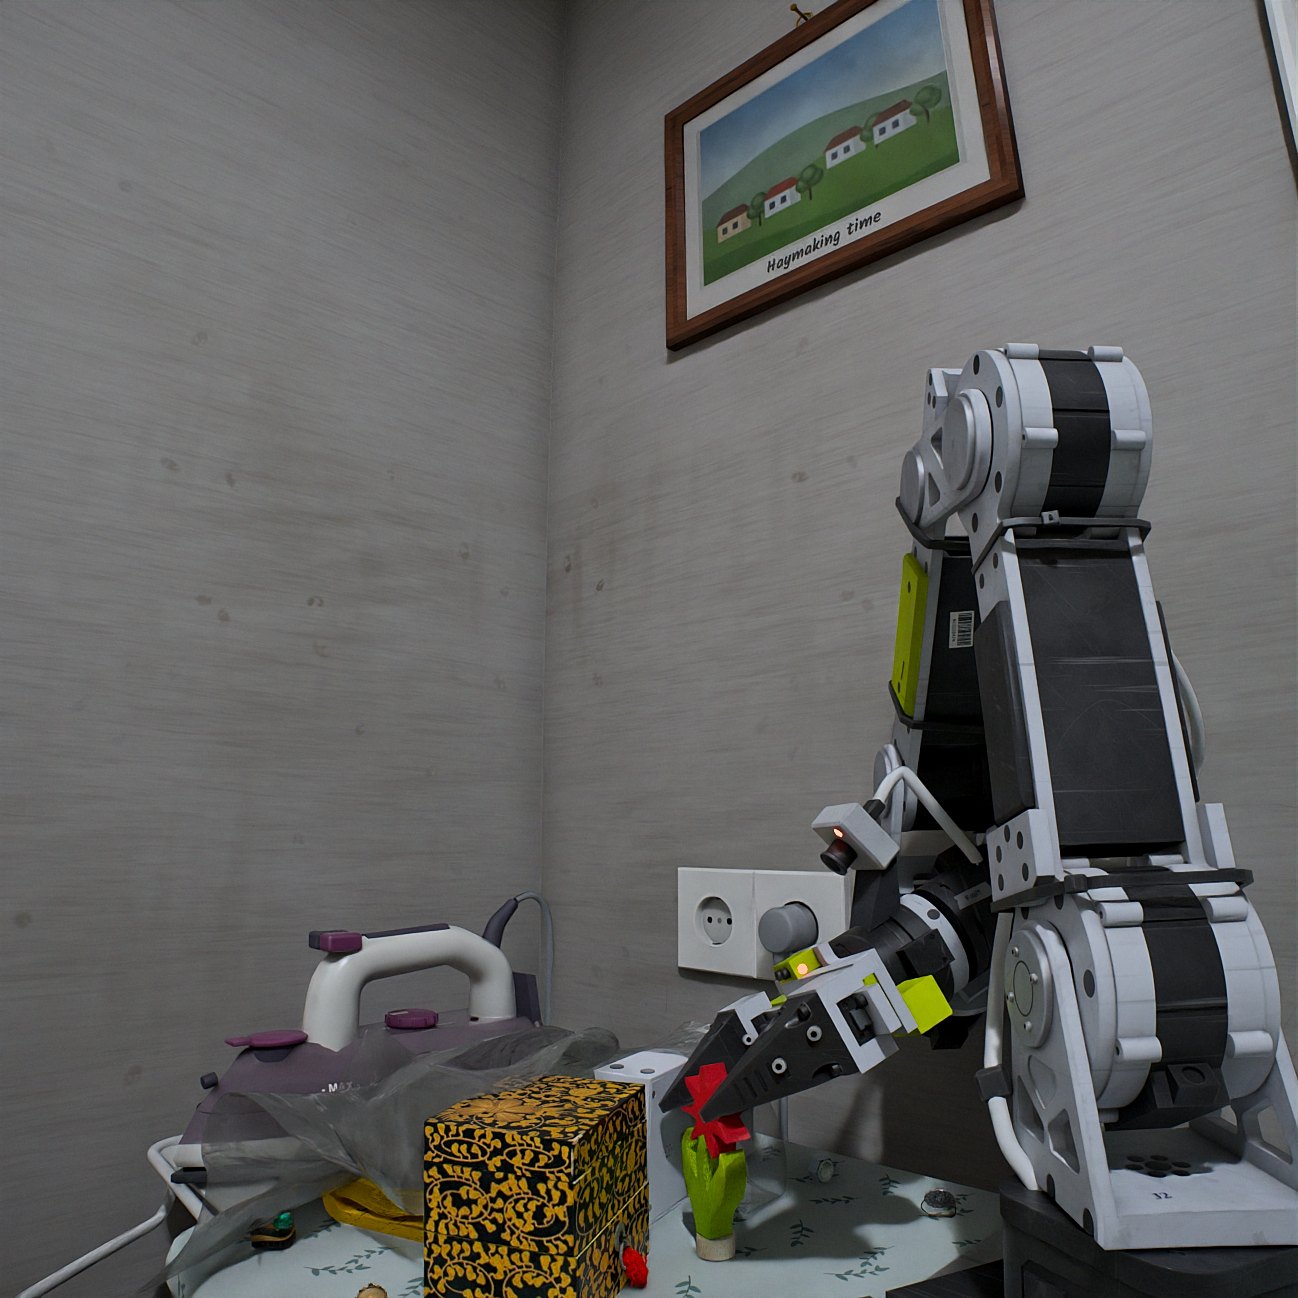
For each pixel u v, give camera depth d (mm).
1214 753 519
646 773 852
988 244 673
